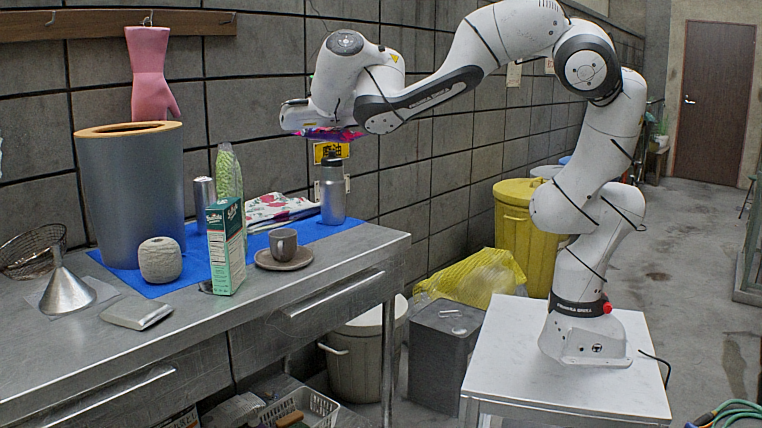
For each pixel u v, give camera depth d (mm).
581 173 921
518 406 933
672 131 5898
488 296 2350
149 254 942
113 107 1173
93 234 1195
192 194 1416
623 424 871
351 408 1820
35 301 868
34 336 747
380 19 1907
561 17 798
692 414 1694
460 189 2666
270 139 1608
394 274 1300
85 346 735
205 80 1385
